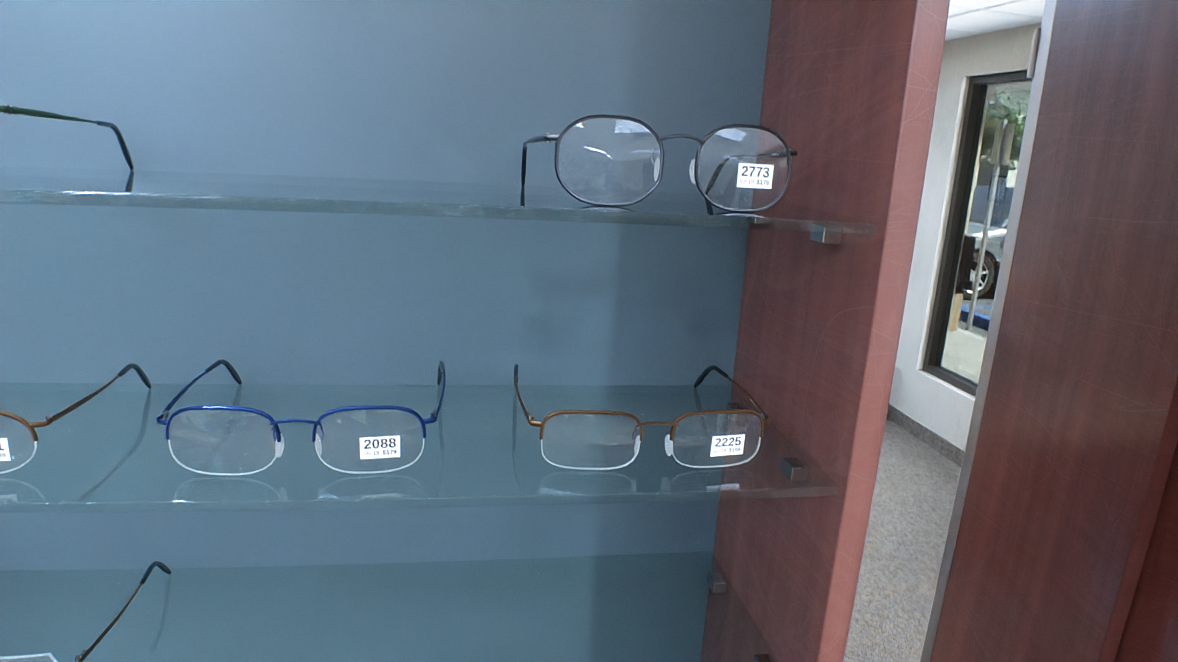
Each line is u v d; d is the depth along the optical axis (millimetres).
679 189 524
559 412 393
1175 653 577
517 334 531
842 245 406
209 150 466
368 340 514
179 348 494
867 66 381
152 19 442
